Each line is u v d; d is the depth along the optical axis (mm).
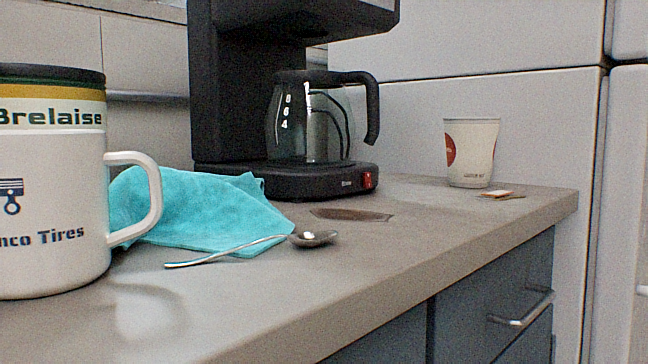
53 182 241
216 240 356
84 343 195
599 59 646
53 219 243
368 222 433
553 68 696
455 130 649
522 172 733
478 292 457
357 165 616
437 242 360
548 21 687
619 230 641
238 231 379
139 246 350
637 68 613
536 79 706
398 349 346
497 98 753
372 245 352
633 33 612
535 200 551
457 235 382
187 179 377
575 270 687
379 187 667
